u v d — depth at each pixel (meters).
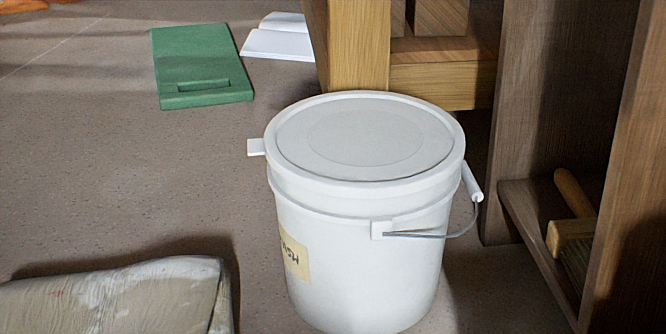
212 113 1.443
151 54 1.678
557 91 1.008
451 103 1.204
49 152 1.288
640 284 0.747
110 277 0.907
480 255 1.094
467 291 1.022
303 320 0.957
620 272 0.733
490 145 1.045
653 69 0.628
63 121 1.387
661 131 0.661
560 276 0.875
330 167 0.843
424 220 0.866
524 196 1.022
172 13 1.913
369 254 0.857
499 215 1.087
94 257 1.047
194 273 0.886
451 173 0.859
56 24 1.808
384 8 1.062
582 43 0.981
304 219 0.854
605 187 0.702
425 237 0.836
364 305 0.900
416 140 0.907
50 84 1.520
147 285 0.876
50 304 0.879
